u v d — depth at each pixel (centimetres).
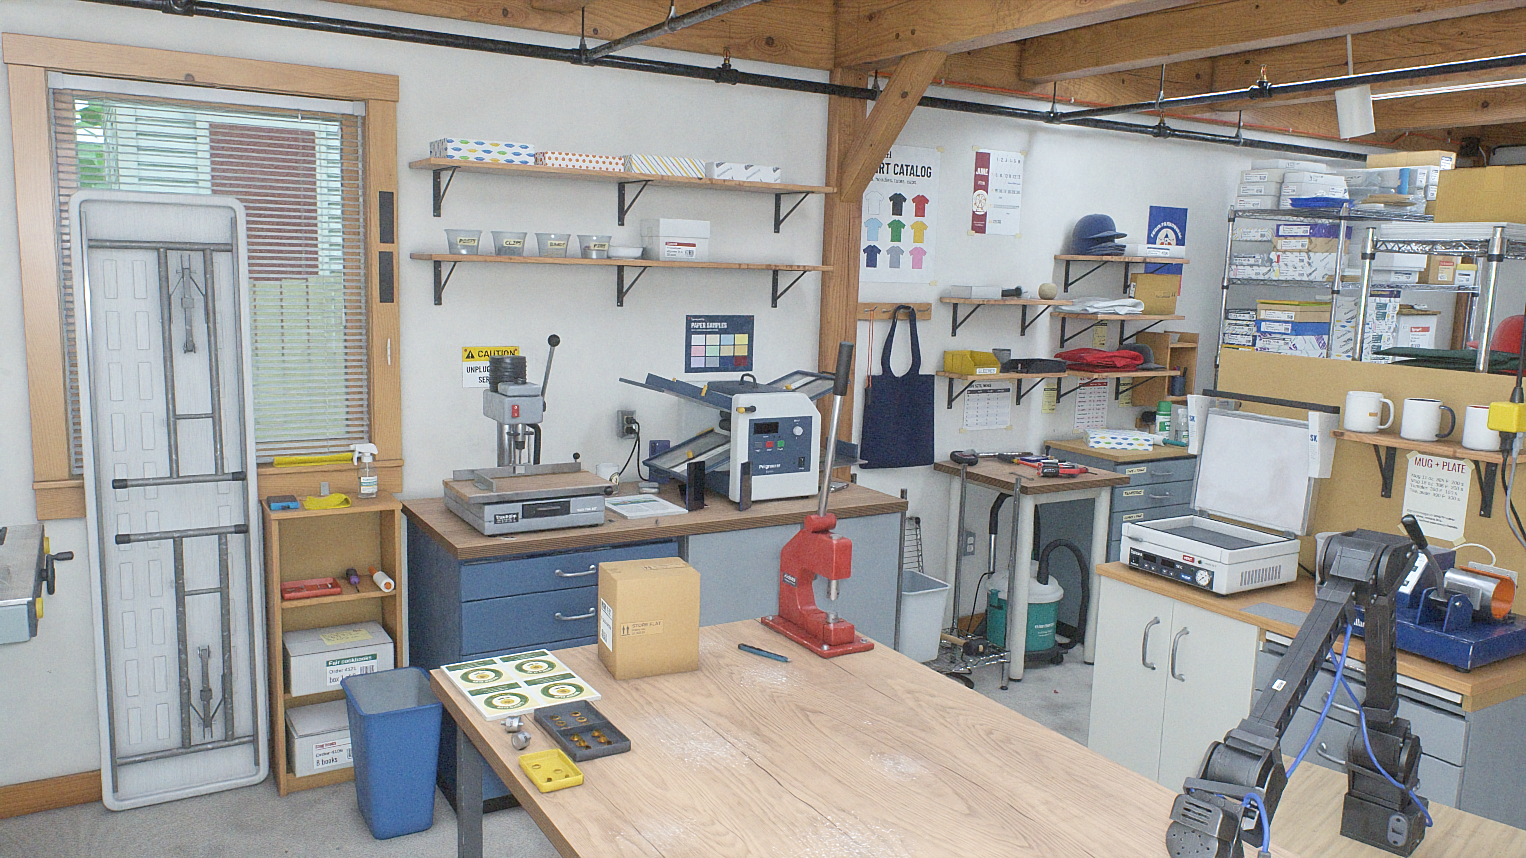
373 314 361.6
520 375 358.1
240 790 350.1
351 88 348.1
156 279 328.4
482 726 193.3
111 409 325.6
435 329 374.4
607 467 392.5
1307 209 508.4
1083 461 505.6
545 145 384.7
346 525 365.8
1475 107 565.1
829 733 195.0
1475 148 667.1
